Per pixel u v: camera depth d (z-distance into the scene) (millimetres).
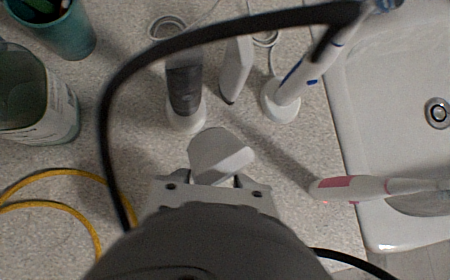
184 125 400
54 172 381
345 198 331
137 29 431
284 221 414
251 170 419
